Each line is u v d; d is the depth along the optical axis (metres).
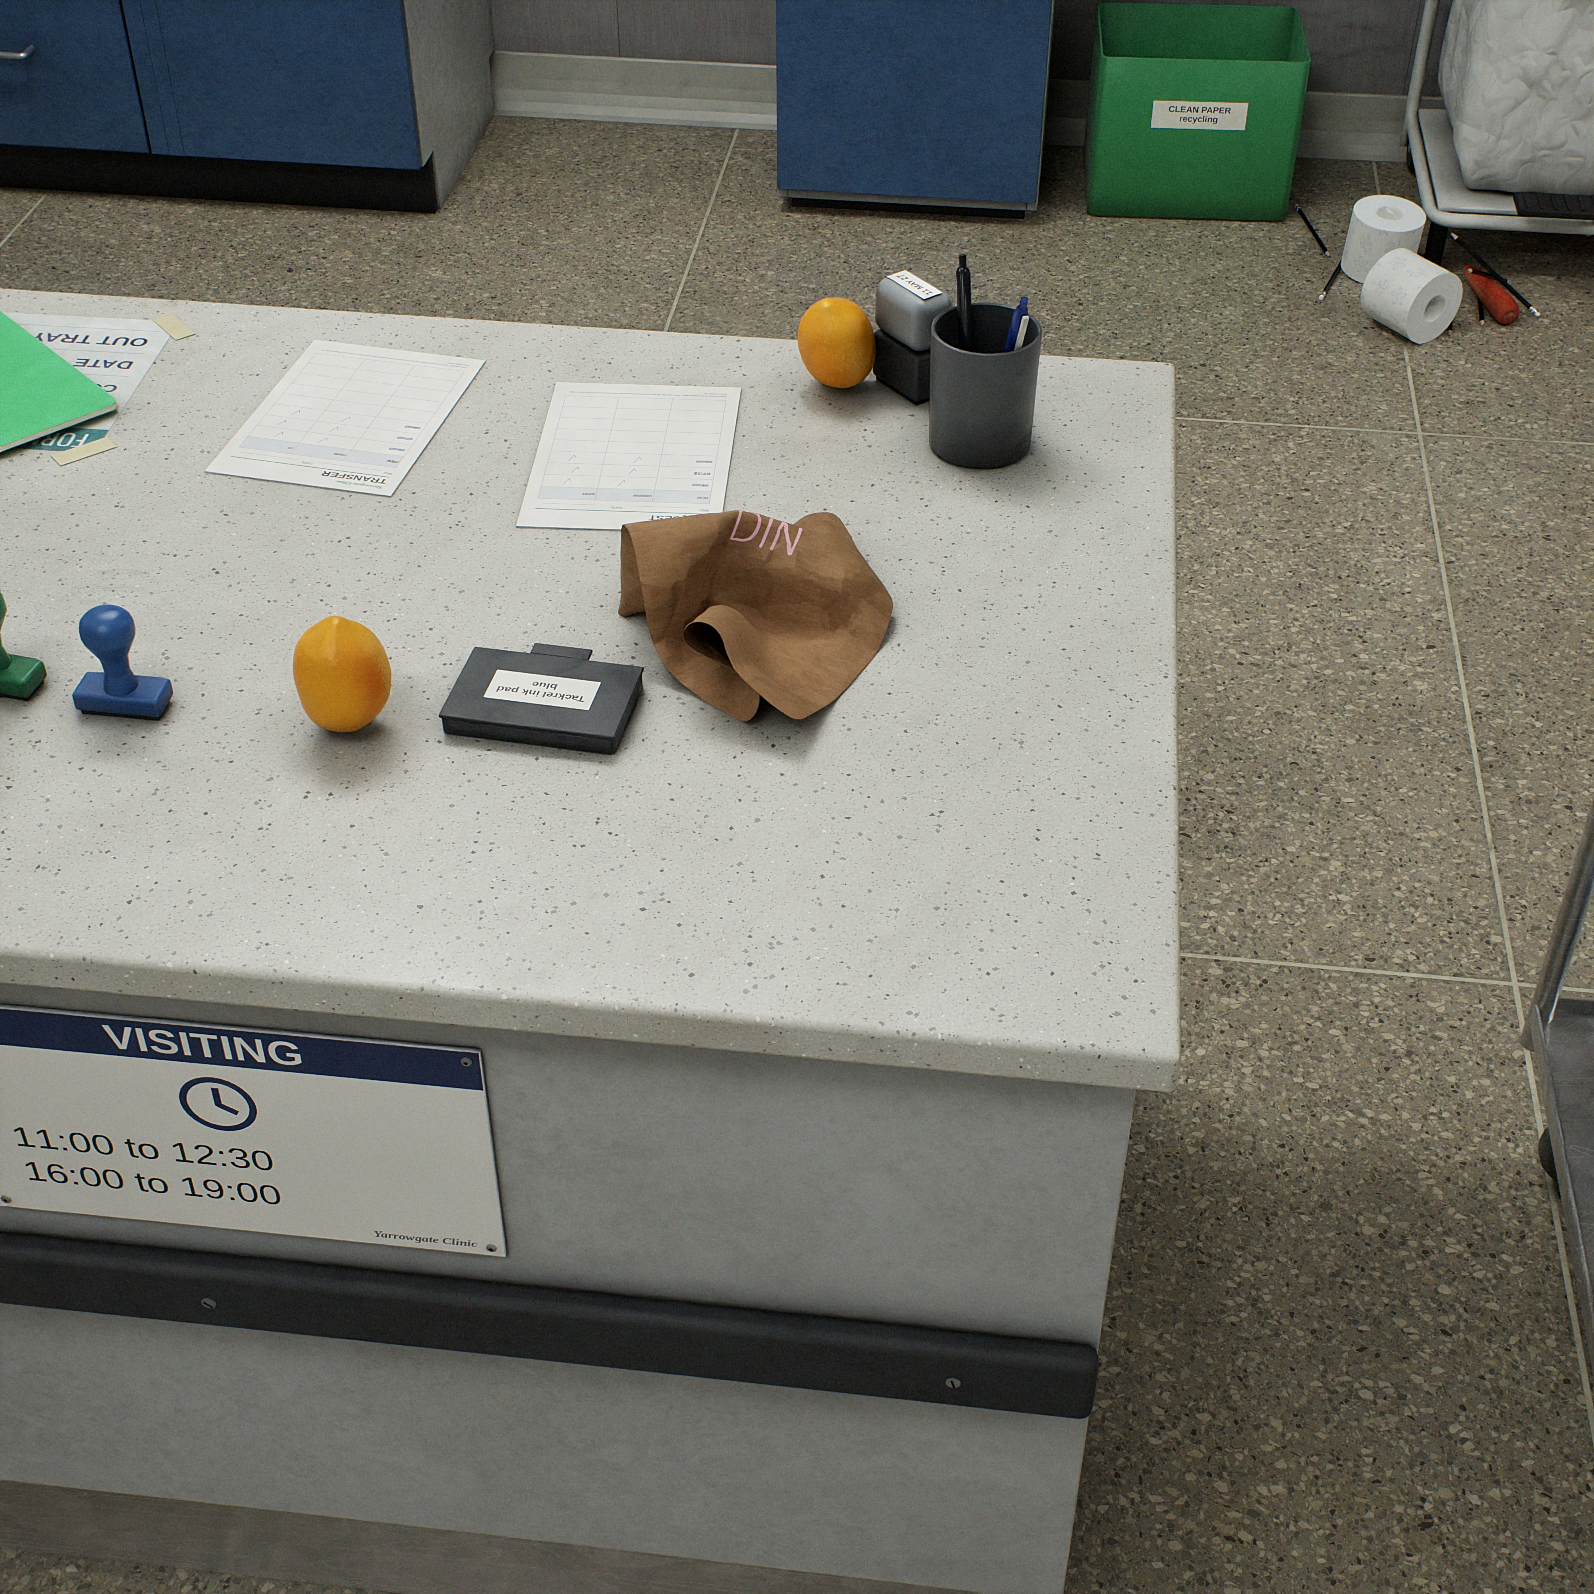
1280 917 2.367
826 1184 1.333
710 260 3.555
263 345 1.811
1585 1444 1.869
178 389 1.756
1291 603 2.818
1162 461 1.674
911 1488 1.526
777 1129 1.307
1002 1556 1.565
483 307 3.431
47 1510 1.749
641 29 3.907
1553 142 3.366
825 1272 1.387
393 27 3.416
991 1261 1.360
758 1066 1.275
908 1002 1.232
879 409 1.734
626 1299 1.419
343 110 3.514
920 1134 1.294
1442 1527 1.809
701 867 1.319
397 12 3.400
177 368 1.782
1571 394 3.224
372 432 1.703
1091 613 1.521
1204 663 2.719
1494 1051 2.217
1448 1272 2.006
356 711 1.379
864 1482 1.529
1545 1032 2.003
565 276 3.511
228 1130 1.367
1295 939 2.341
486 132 3.936
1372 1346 1.944
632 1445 1.536
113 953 1.262
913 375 1.719
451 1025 1.285
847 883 1.308
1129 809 1.360
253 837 1.339
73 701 1.443
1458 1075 2.192
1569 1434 1.877
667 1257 1.398
